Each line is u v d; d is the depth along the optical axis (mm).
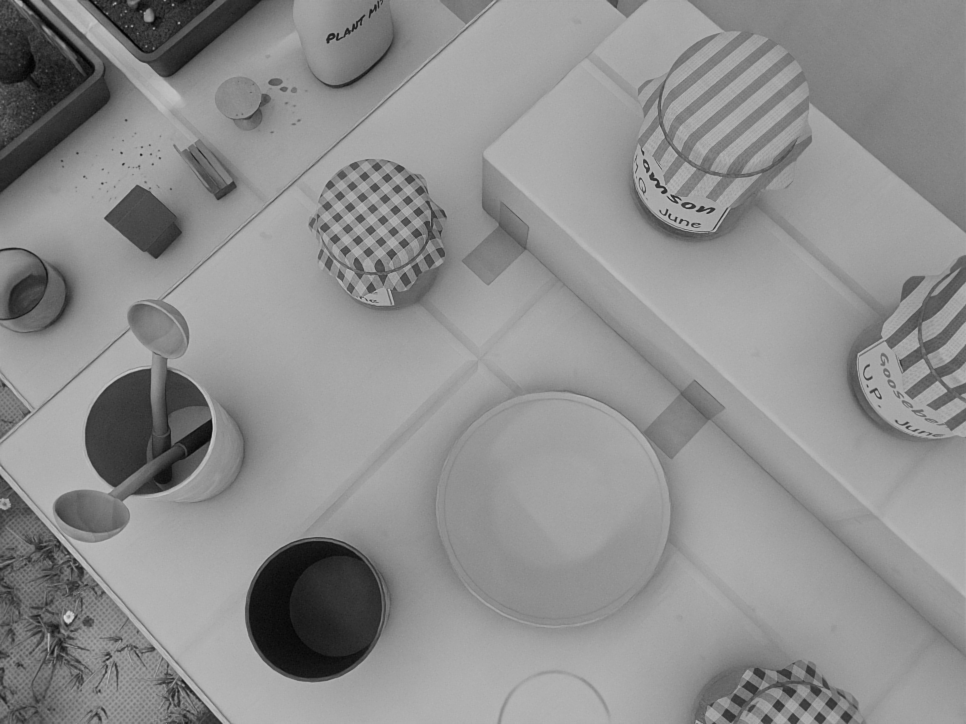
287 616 548
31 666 1255
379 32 799
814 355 513
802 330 516
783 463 542
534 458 574
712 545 568
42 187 814
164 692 1246
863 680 550
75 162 819
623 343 597
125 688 1247
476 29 648
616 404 587
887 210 532
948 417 428
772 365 511
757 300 520
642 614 558
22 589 1278
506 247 611
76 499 462
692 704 546
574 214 531
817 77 692
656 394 589
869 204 533
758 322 517
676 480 577
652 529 549
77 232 804
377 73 840
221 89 798
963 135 623
